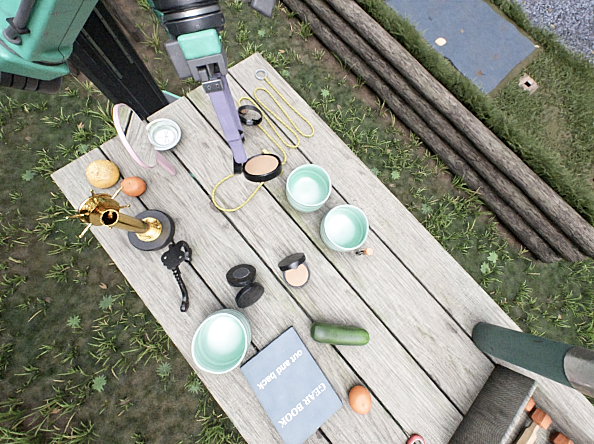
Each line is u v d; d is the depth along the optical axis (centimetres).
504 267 143.5
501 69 132.4
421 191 149.5
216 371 44.4
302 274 56.5
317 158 65.4
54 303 113.9
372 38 135.7
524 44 139.0
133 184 54.9
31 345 109.0
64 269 116.1
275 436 49.3
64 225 122.6
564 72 136.5
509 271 143.2
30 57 23.6
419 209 143.4
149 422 107.0
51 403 102.9
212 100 25.8
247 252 57.5
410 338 56.8
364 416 51.9
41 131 132.7
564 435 52.7
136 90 87.5
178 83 149.0
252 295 51.6
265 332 53.8
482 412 51.9
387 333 56.5
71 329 112.1
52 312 112.9
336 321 55.9
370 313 57.2
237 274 52.3
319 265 58.6
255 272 52.8
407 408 53.2
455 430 53.2
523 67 134.9
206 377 50.5
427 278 60.8
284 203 61.4
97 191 57.1
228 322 52.5
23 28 20.7
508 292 139.9
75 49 65.0
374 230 62.4
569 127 128.0
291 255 56.5
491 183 136.1
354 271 59.2
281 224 60.0
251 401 50.3
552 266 147.0
